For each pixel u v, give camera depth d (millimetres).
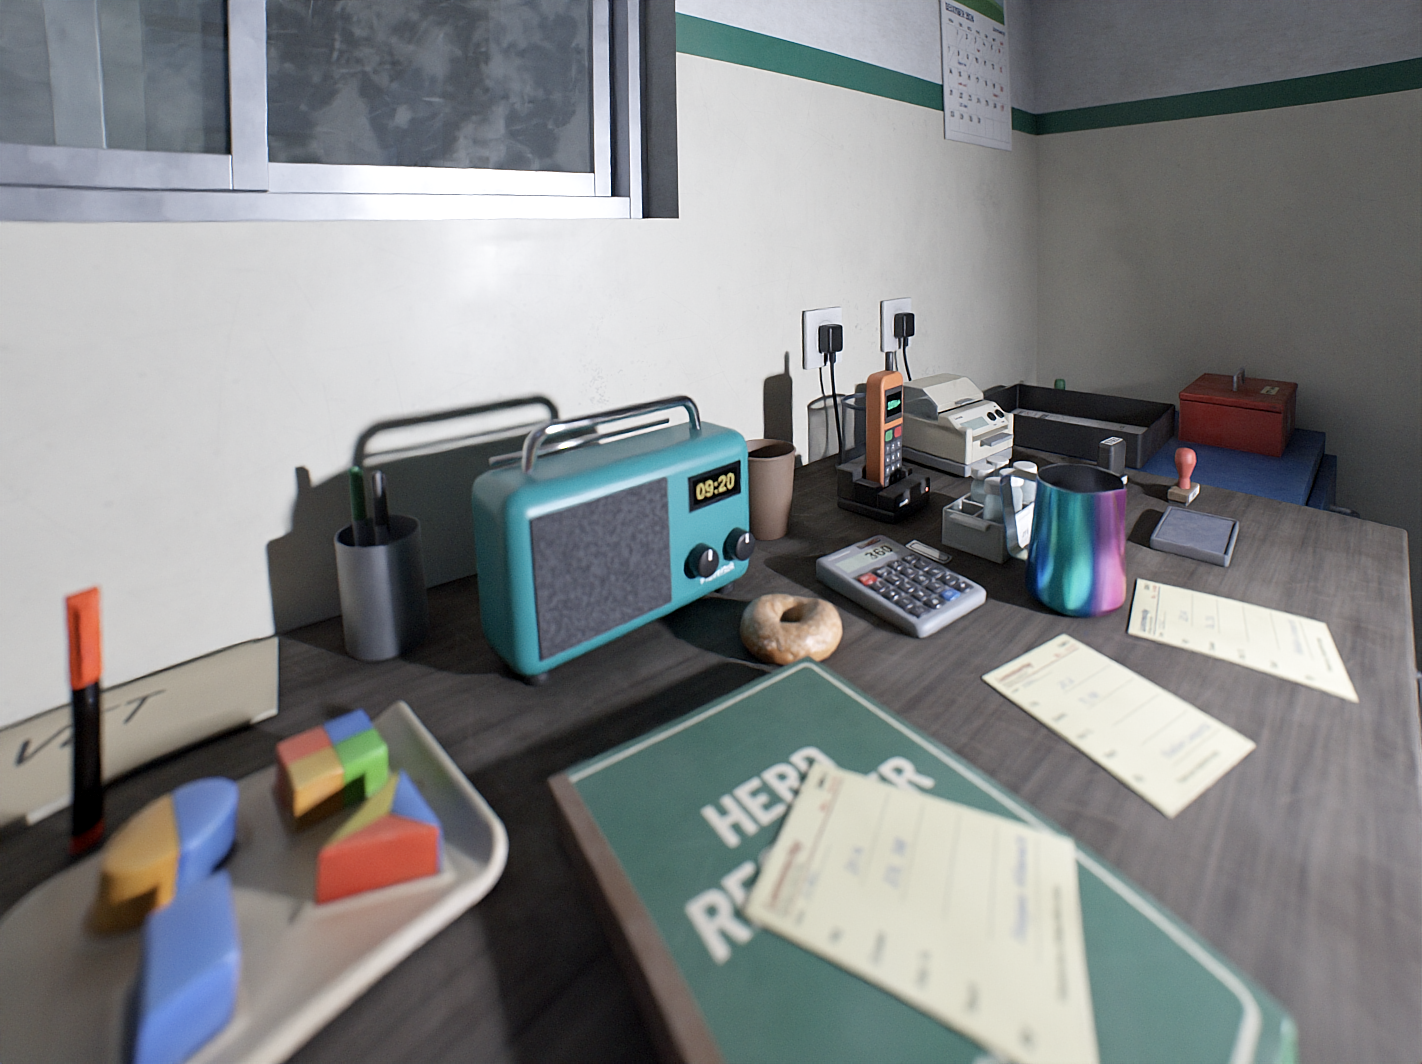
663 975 260
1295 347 1162
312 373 570
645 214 896
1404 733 409
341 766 355
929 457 961
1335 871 323
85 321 463
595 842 324
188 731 424
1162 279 1347
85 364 464
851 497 820
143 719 437
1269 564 616
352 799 358
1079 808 358
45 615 455
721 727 413
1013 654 509
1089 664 485
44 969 284
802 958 266
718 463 602
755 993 254
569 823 337
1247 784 369
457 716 451
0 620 442
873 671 501
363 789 363
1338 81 1095
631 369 805
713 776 370
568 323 747
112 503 476
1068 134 1493
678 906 290
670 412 845
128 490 481
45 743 423
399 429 624
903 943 269
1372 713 424
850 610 594
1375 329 1074
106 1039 260
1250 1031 245
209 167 571
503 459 529
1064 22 1479
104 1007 269
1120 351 1423
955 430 921
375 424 608
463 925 303
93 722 353
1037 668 486
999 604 586
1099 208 1446
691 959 267
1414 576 1054
